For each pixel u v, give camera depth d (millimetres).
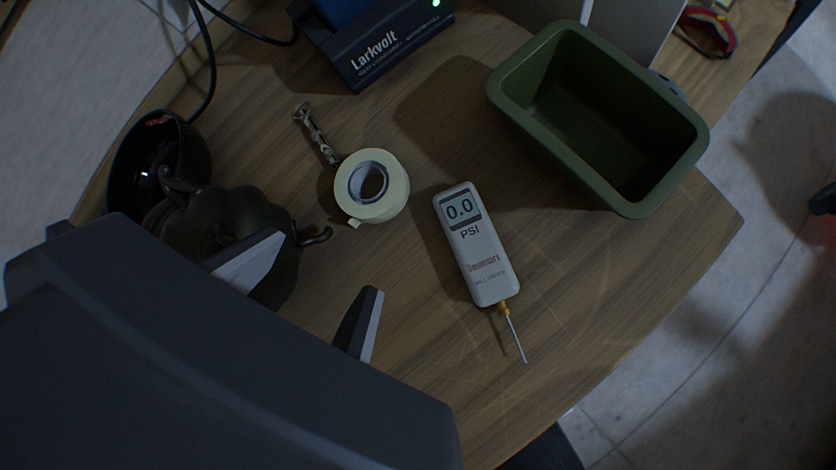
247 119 301
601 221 213
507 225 228
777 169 881
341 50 224
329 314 251
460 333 225
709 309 904
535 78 208
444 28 259
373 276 246
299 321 256
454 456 64
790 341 795
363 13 225
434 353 228
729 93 578
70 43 209
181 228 172
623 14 533
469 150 242
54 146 263
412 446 59
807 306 789
